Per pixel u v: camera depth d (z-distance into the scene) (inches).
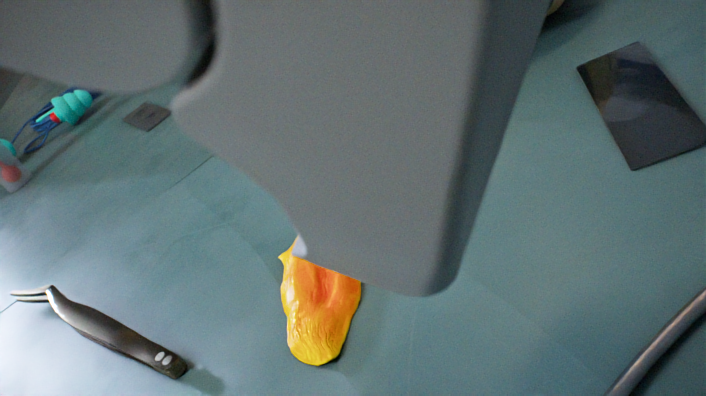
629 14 10.74
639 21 10.42
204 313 10.08
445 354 7.07
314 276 8.89
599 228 7.40
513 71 2.07
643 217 7.21
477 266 7.88
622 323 6.30
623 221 7.30
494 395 6.38
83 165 19.54
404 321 7.76
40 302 12.93
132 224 14.24
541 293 7.07
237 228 11.72
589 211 7.68
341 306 8.32
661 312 6.19
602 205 7.65
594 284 6.82
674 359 5.77
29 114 30.45
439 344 7.22
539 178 8.60
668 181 7.44
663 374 5.71
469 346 6.99
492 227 8.30
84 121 23.88
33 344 12.10
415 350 7.33
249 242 11.10
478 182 2.14
